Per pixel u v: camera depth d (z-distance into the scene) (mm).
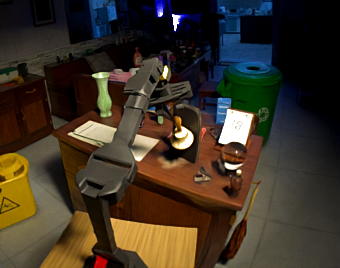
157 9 5219
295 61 3272
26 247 1141
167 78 607
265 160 1543
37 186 1771
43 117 2603
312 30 1898
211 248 624
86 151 989
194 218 669
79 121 1259
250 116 737
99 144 992
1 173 1352
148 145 942
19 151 2342
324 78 2651
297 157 1416
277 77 1554
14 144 2330
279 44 3352
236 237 719
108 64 3345
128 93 566
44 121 2615
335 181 983
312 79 2750
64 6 3313
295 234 792
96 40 3822
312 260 577
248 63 1941
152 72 561
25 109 2430
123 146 457
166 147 906
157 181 730
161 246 576
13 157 1495
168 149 889
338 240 583
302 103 2115
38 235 1247
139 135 1034
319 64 2839
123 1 4238
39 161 2142
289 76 3100
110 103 1263
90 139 1058
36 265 1004
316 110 1952
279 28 3310
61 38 3312
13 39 2777
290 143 1622
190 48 3398
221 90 1943
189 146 772
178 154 829
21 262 1020
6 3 2653
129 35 4468
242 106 1706
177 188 672
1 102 2181
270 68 1724
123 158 434
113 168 428
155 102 634
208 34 4406
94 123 1212
